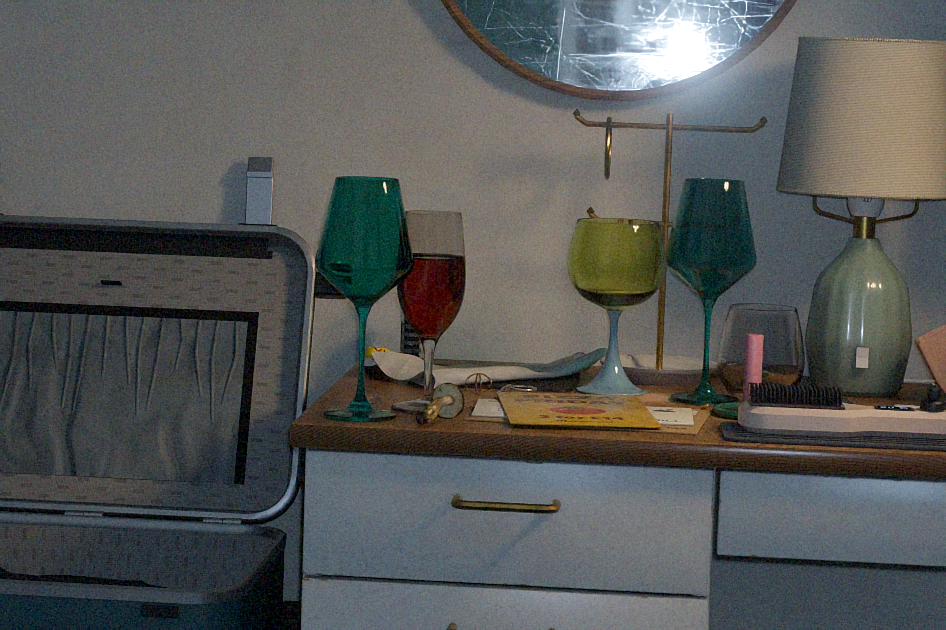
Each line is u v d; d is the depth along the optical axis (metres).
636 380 2.666
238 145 2.853
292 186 2.853
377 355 2.636
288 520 2.894
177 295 2.812
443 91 2.826
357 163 2.843
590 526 2.302
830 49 2.570
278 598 2.634
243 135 2.852
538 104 2.818
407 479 2.313
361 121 2.838
